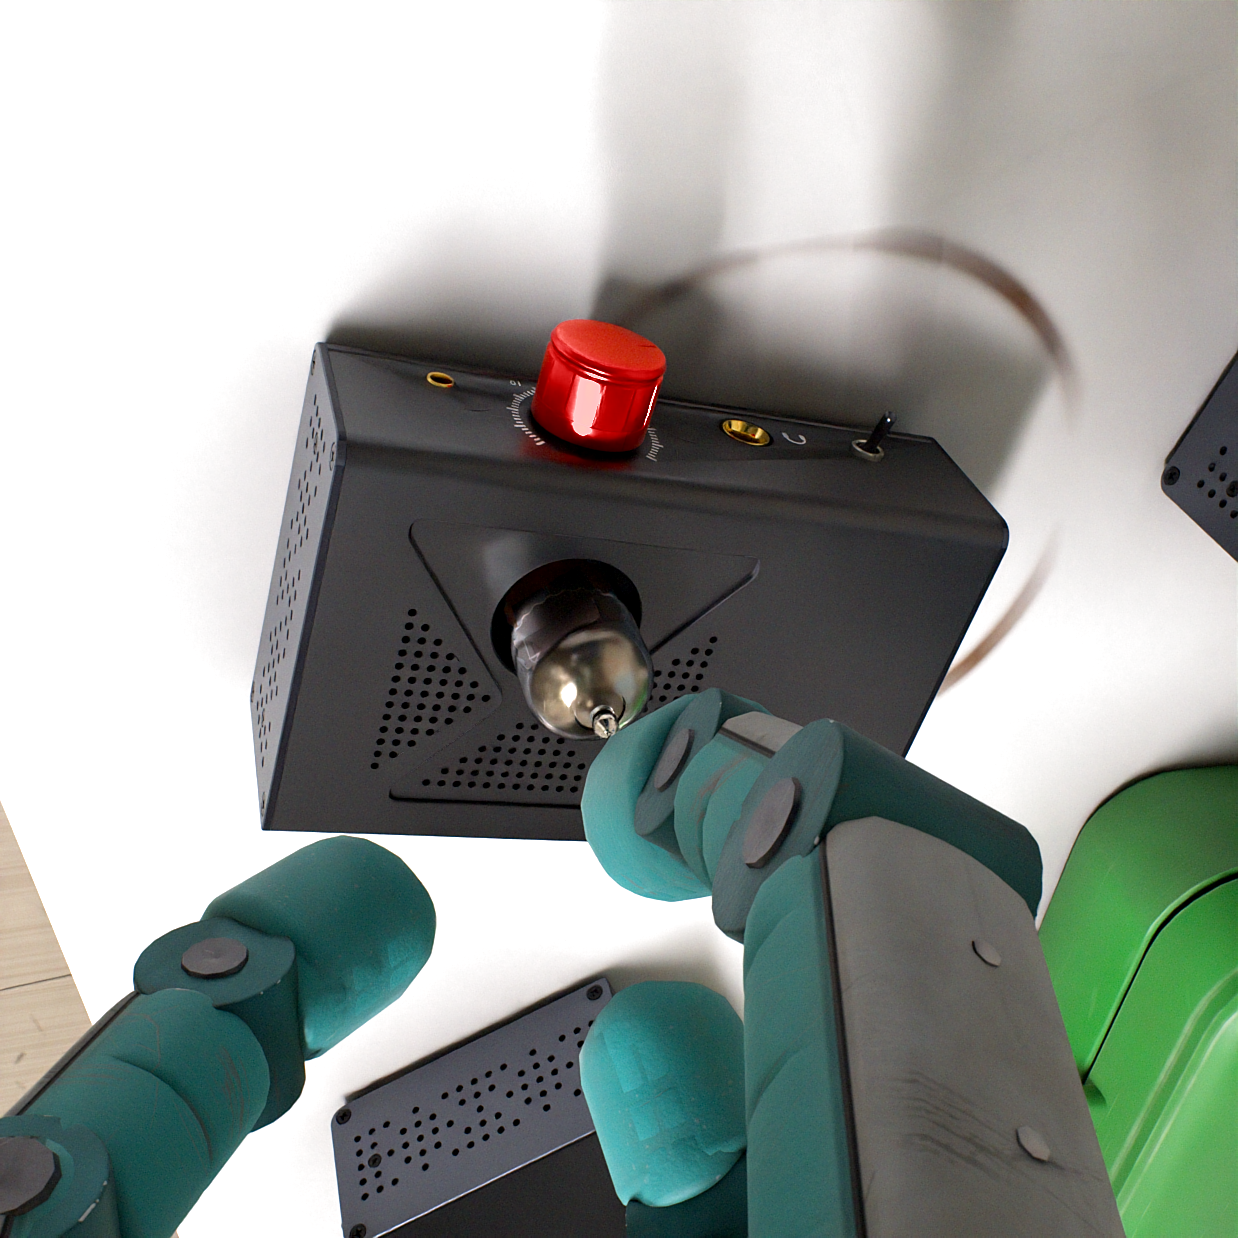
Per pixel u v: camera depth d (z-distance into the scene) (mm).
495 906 352
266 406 263
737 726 136
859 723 286
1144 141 277
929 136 265
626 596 294
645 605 257
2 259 236
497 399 252
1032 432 310
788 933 98
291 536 260
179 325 250
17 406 251
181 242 242
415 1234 349
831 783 106
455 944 357
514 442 240
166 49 225
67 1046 1389
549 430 245
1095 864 379
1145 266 293
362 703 253
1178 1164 361
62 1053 1393
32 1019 1357
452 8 232
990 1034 86
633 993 178
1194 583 349
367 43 231
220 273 247
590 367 237
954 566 269
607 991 369
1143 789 379
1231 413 307
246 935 160
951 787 112
